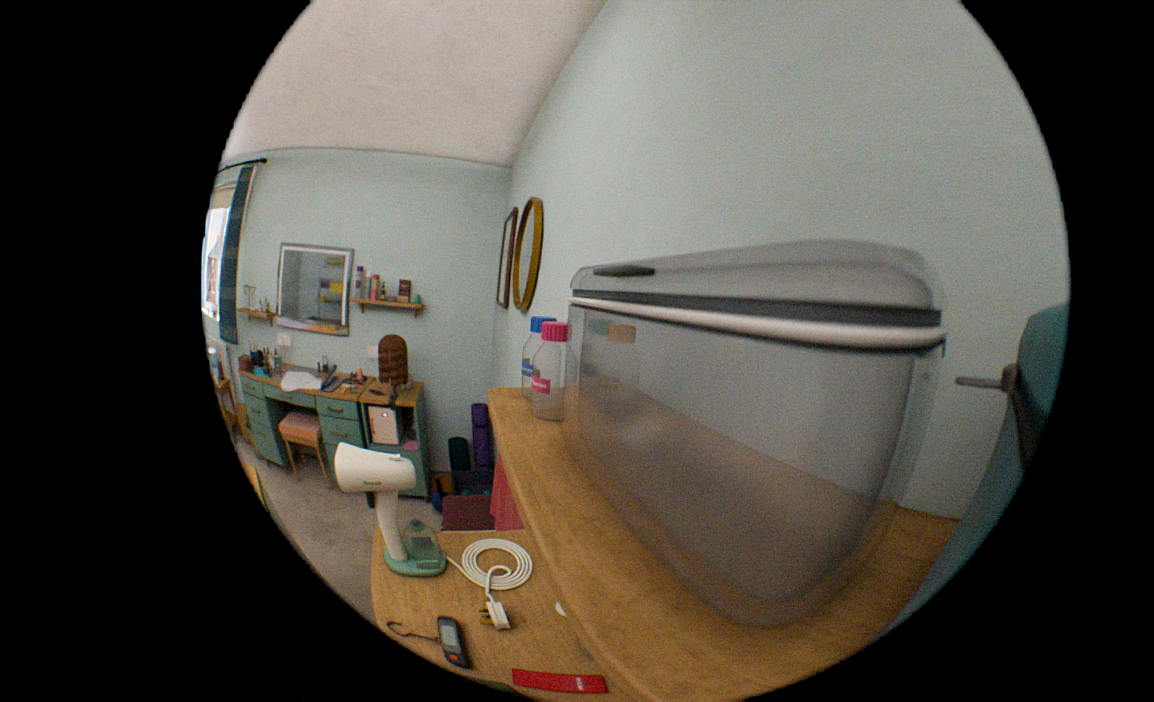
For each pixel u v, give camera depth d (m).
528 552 0.494
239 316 1.039
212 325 0.693
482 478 1.903
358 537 0.882
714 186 0.304
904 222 0.148
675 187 0.363
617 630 0.064
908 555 0.070
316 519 0.767
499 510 0.922
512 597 0.352
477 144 1.788
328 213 1.548
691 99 0.345
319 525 0.739
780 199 0.234
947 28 0.080
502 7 0.714
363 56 0.749
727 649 0.051
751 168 0.262
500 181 2.190
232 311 0.893
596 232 0.562
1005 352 0.083
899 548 0.079
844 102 0.179
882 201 0.160
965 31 0.064
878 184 0.162
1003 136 0.075
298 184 1.375
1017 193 0.074
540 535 0.117
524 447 0.206
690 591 0.086
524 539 0.534
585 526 0.129
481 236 2.138
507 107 1.376
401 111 1.270
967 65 0.081
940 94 0.111
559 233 0.778
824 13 0.177
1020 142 0.061
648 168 0.421
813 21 0.189
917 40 0.111
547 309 0.815
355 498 1.202
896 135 0.147
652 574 0.097
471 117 1.446
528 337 1.011
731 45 0.283
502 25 0.804
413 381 1.838
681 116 0.361
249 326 1.117
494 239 2.184
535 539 0.116
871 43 0.147
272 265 1.282
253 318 1.152
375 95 1.061
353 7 0.440
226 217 0.920
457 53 0.916
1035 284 0.066
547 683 0.143
